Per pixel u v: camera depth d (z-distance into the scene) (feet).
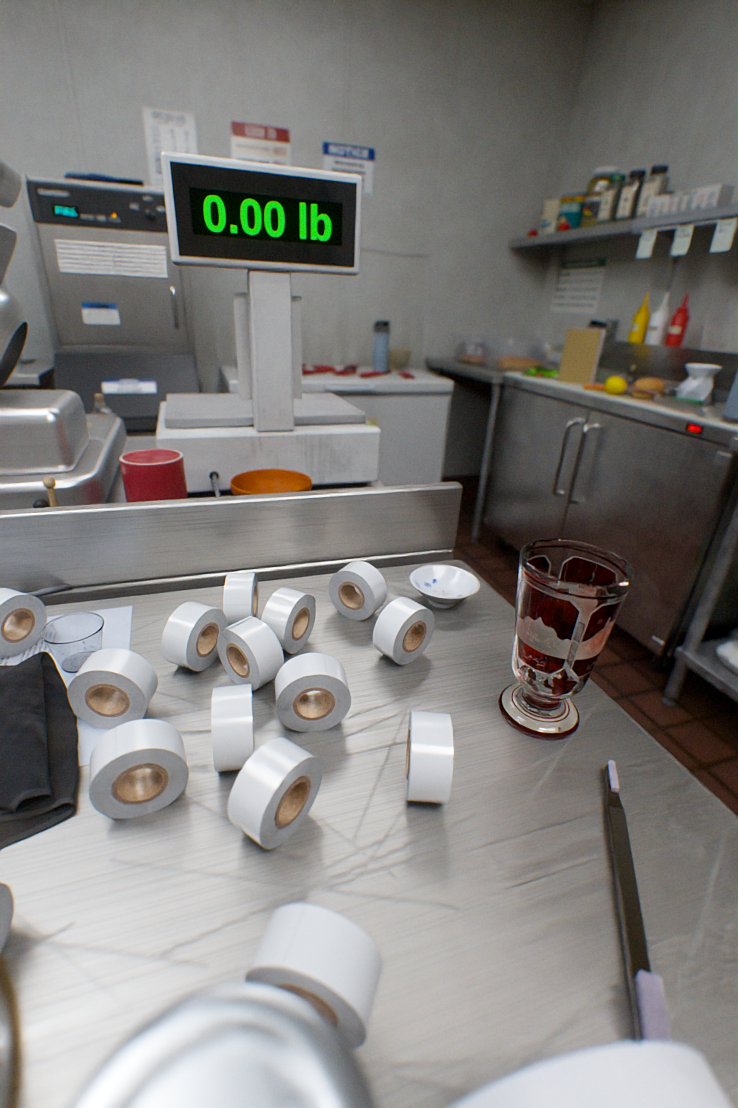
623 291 8.636
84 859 0.976
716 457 4.960
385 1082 0.714
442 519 2.214
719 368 5.590
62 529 1.754
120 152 7.630
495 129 9.010
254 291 2.373
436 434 8.737
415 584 1.821
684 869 1.008
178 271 6.938
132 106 7.453
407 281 9.656
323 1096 0.370
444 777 1.030
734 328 6.968
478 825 1.075
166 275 6.913
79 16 6.910
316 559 2.109
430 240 9.469
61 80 7.118
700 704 5.845
